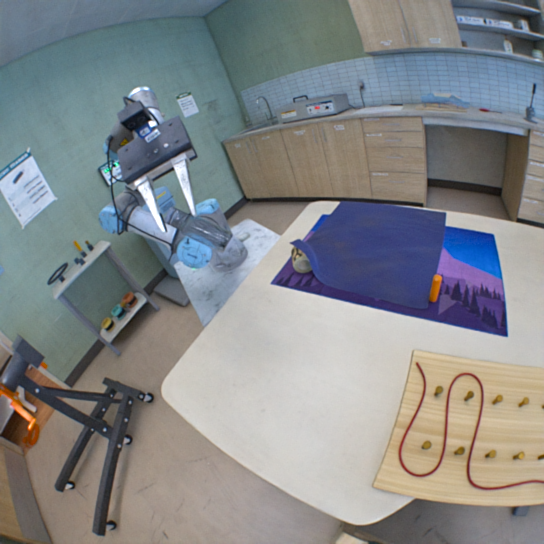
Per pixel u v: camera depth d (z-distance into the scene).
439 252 0.465
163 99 1.845
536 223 1.213
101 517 0.609
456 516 0.429
